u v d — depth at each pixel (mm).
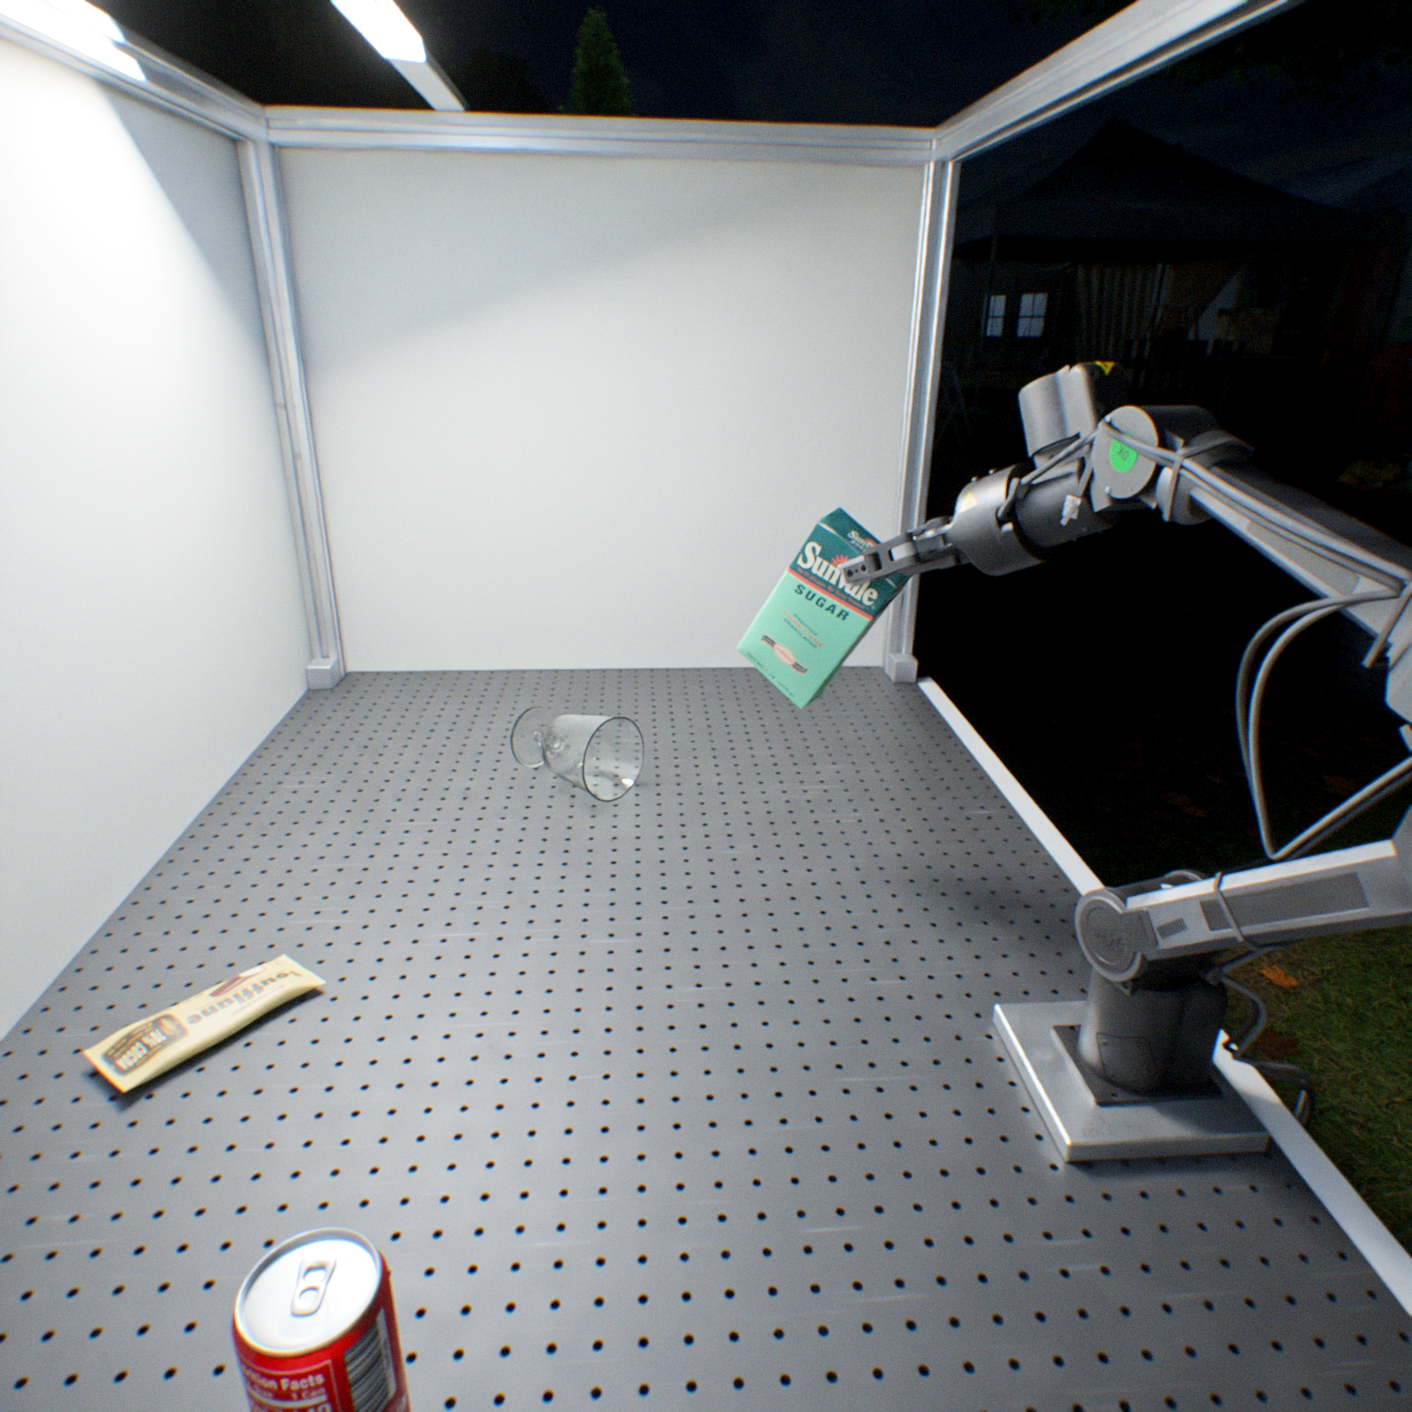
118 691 915
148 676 971
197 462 1087
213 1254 577
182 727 1042
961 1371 520
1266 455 8701
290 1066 721
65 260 839
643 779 1179
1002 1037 759
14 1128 663
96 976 815
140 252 967
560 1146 656
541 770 1198
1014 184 8941
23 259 781
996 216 7340
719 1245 588
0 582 747
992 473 724
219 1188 620
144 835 959
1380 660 476
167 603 1013
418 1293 556
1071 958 860
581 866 990
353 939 869
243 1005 759
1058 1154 657
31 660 784
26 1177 626
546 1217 604
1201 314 9901
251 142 1213
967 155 1216
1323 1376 521
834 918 912
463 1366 518
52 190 821
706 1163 645
